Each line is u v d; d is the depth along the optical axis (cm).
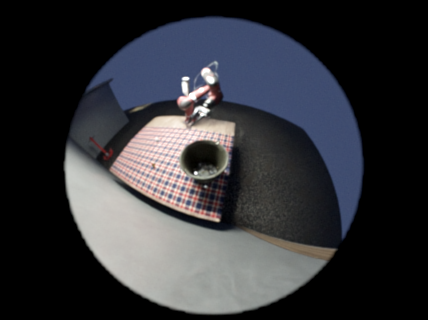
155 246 14.1
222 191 63.3
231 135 99.8
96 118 118.4
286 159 189.6
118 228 11.2
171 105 360.7
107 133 195.6
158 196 57.4
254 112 341.4
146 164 72.5
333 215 84.1
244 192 140.4
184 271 9.0
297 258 10.4
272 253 18.9
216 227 70.5
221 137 96.5
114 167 66.9
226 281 7.6
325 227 75.5
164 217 49.5
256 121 286.5
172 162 75.2
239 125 254.9
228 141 93.4
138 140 92.8
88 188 12.6
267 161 180.9
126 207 28.4
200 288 5.3
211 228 61.8
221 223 106.0
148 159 75.9
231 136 98.7
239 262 15.4
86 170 22.2
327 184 145.4
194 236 33.6
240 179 153.7
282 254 16.2
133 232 14.4
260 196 136.8
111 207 17.7
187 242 24.6
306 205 119.2
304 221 100.5
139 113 344.0
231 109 330.7
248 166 170.6
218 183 66.7
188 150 56.8
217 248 25.0
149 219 32.1
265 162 178.9
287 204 125.6
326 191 131.9
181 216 80.0
